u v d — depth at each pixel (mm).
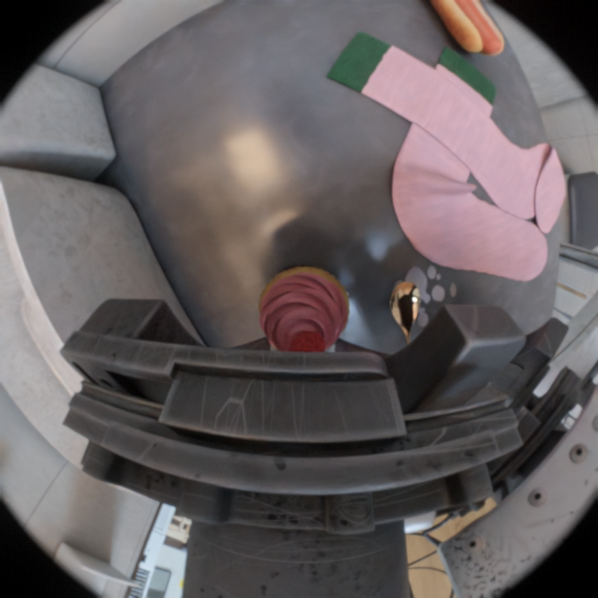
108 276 105
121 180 139
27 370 182
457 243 150
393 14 71
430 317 180
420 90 103
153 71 98
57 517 114
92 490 217
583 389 184
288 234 158
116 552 161
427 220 146
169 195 147
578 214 310
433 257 156
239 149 134
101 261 102
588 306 177
